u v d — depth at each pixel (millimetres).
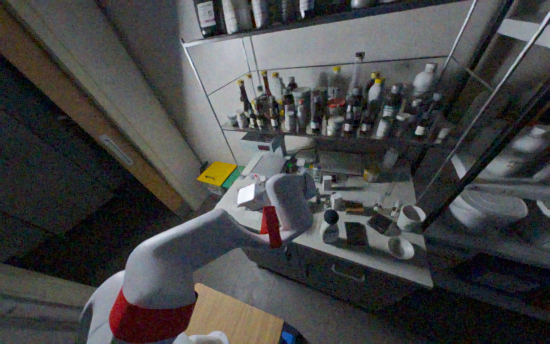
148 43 1198
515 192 553
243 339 638
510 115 645
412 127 625
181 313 211
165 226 2027
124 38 1245
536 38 337
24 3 868
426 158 1025
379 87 657
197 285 799
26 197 1776
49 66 1006
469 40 650
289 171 1103
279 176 352
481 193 770
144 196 2484
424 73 607
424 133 559
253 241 300
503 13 559
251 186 480
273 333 638
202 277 1543
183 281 232
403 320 1151
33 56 952
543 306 978
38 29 916
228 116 844
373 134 629
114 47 1212
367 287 841
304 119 712
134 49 1281
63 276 1750
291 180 353
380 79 642
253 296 1378
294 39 858
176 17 1001
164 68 1299
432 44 694
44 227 1917
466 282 1115
